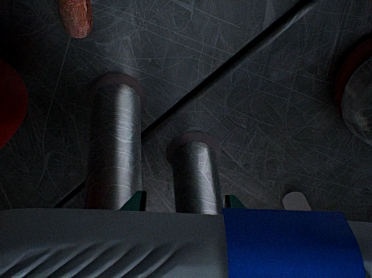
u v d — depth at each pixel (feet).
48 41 1.196
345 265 0.293
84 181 1.507
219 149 1.412
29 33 1.180
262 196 1.549
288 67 1.281
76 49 1.214
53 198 1.499
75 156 1.409
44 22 1.166
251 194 1.541
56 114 1.322
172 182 1.490
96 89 1.261
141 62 1.247
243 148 1.431
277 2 1.172
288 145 1.435
